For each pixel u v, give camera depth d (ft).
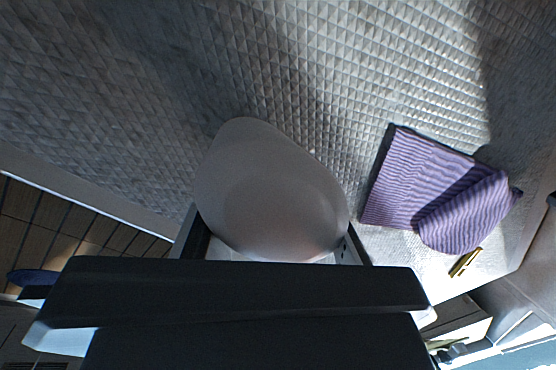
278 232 0.256
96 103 0.295
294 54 0.301
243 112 0.342
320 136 0.401
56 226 2.430
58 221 2.389
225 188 0.196
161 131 0.338
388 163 0.469
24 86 0.267
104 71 0.273
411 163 0.481
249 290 0.165
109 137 0.328
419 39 0.320
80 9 0.233
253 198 0.210
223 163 0.183
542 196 0.744
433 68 0.354
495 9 0.312
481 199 0.581
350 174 0.484
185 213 0.466
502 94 0.417
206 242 0.233
